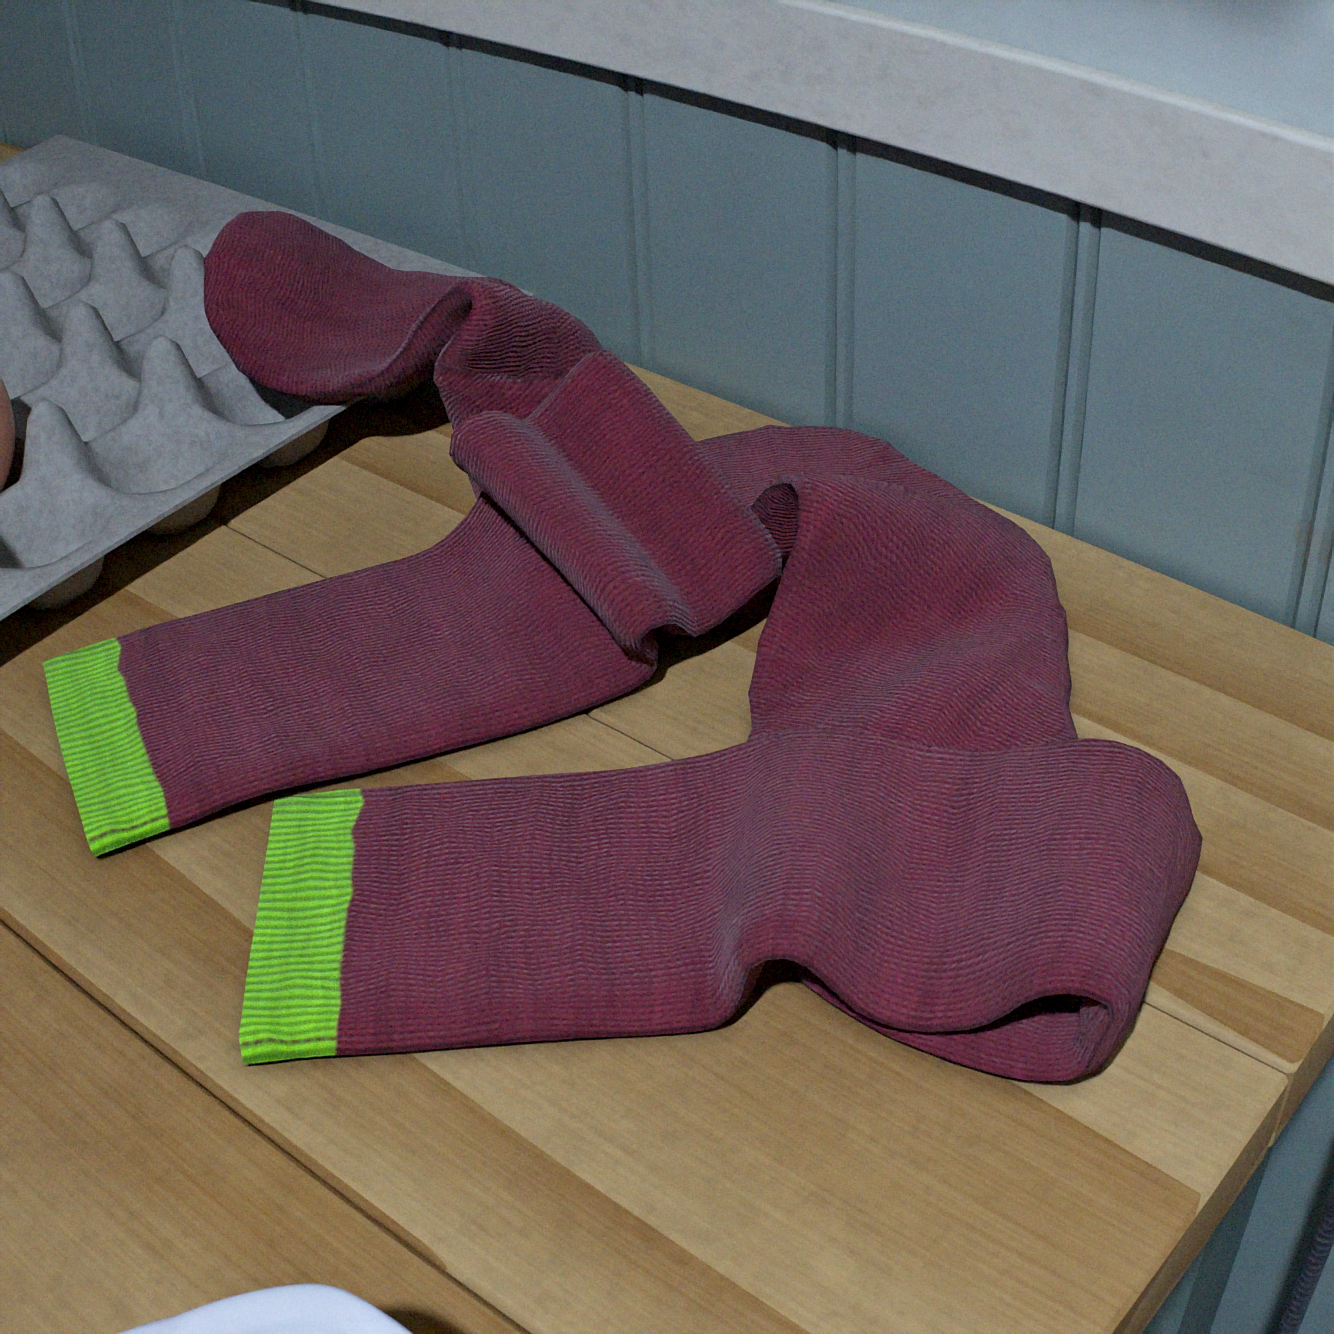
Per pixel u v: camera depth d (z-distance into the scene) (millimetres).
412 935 433
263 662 515
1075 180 489
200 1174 390
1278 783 472
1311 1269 554
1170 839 423
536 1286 367
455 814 464
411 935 433
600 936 431
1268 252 461
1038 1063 397
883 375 582
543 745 496
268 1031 411
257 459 569
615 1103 403
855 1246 372
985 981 398
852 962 404
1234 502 519
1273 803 467
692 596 508
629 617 482
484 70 626
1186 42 453
